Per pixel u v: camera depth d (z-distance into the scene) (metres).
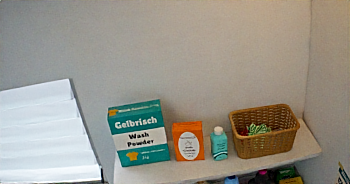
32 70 1.072
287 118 1.305
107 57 1.083
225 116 1.262
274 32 1.095
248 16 1.056
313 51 1.110
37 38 1.012
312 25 1.076
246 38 1.098
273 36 1.103
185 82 1.165
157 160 1.184
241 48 1.116
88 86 1.132
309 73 1.181
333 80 0.981
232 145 1.224
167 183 1.095
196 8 1.026
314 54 1.106
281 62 1.161
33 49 1.031
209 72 1.153
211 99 1.214
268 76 1.187
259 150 1.125
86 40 1.041
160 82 1.154
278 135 1.083
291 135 1.092
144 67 1.117
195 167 1.144
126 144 1.126
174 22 1.044
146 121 1.087
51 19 0.985
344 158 0.941
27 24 0.980
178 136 1.116
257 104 1.249
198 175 1.106
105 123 1.222
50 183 1.436
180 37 1.073
